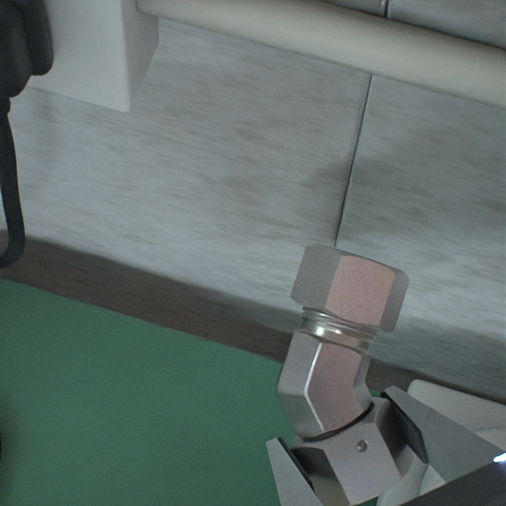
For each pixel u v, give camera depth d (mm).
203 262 552
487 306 504
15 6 343
